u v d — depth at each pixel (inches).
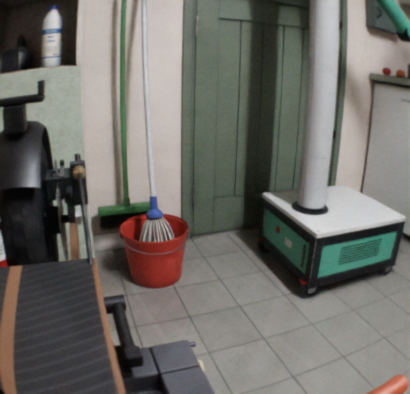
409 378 36.62
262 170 77.35
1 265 29.48
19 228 14.48
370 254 57.31
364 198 65.97
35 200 15.23
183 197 71.69
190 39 62.05
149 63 61.44
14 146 15.01
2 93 39.23
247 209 78.70
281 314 52.46
